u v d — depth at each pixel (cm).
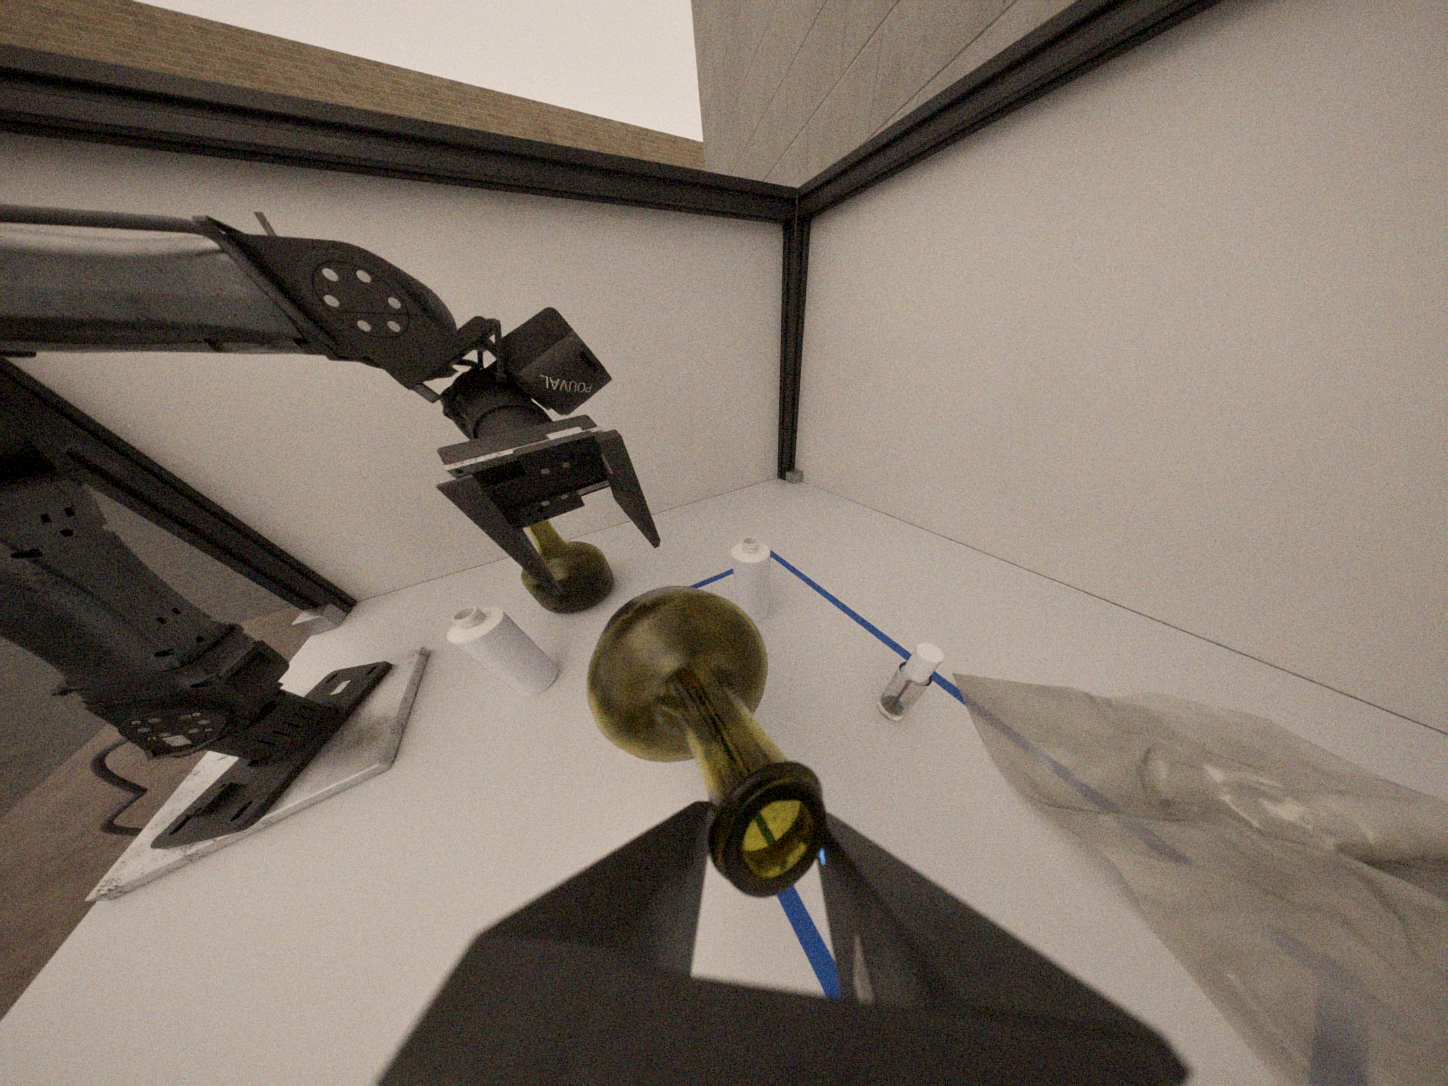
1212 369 30.0
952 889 22.0
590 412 59.4
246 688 27.4
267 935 22.6
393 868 25.2
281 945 22.1
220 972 21.3
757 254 59.3
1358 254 23.3
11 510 17.0
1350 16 20.8
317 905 23.7
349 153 31.9
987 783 27.1
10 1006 69.3
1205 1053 16.5
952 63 65.8
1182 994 18.0
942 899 5.1
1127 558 40.3
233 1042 18.9
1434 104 20.0
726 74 151.3
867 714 32.8
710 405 71.3
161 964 21.8
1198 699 31.7
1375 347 24.0
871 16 79.1
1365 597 28.2
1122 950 19.4
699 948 20.7
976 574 50.5
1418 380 23.3
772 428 84.1
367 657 44.9
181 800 29.3
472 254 41.8
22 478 17.5
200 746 26.2
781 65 114.1
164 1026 19.6
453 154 35.4
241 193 32.0
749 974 19.7
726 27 141.1
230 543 42.3
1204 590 36.0
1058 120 31.7
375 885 24.4
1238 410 29.8
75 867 89.6
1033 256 36.7
